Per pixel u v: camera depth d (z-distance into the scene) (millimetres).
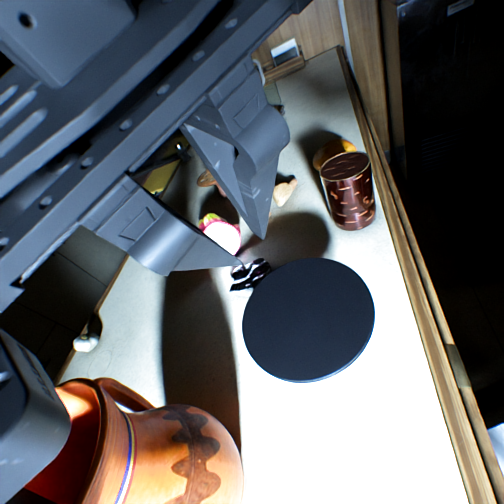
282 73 1320
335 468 298
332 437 317
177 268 110
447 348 331
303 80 1179
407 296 385
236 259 150
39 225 69
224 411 391
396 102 1256
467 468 257
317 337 315
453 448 270
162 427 245
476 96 1093
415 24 951
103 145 75
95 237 1754
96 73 59
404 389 317
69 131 53
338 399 339
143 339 559
